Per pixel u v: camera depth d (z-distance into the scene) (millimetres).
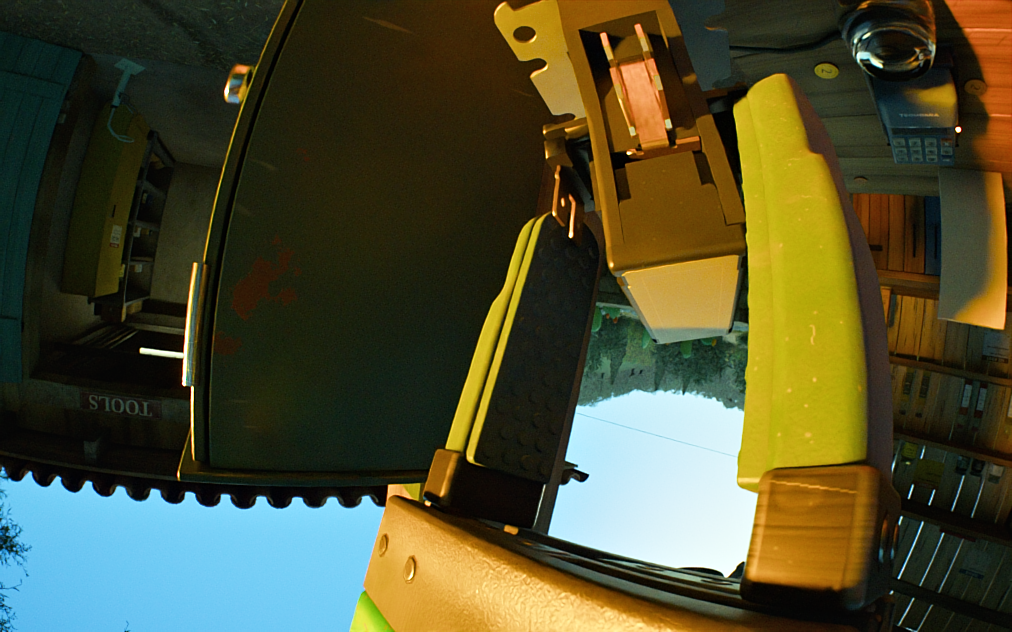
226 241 113
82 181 2040
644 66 59
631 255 54
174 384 4140
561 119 230
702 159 54
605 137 60
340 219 134
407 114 141
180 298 4314
